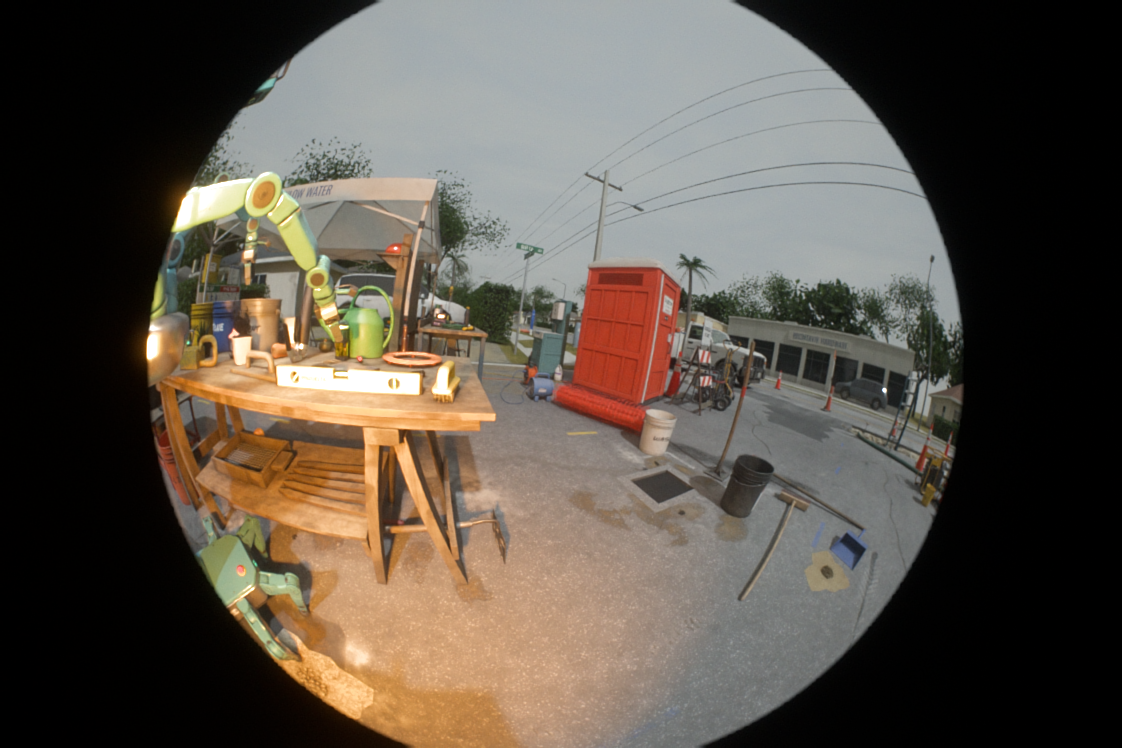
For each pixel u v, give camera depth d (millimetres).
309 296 628
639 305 3354
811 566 558
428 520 601
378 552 543
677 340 9333
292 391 385
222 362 324
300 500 508
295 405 353
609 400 2861
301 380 420
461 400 602
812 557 618
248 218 267
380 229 3277
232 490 276
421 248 4112
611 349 3674
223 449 348
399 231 3496
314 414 397
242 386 286
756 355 6896
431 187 1639
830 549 588
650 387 3649
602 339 3791
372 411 441
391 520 902
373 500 522
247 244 319
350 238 3245
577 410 3005
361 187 1364
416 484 570
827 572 432
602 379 3809
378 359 871
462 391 675
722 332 9054
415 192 1596
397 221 3267
